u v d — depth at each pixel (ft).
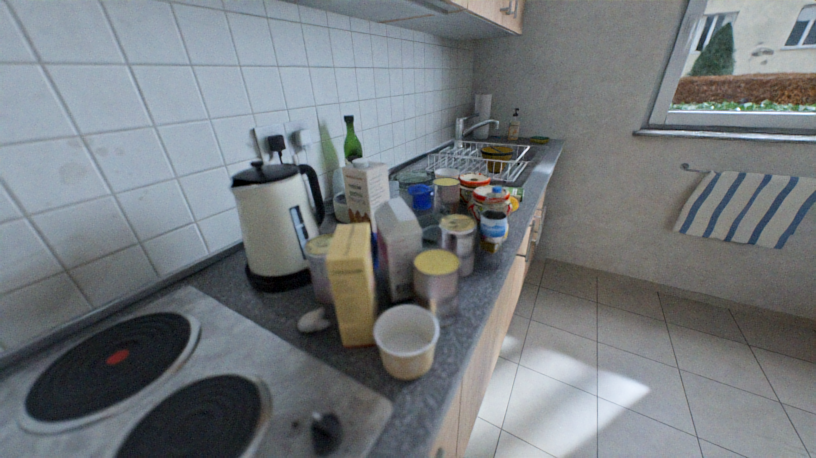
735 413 3.845
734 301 5.414
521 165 4.257
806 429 3.650
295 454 1.025
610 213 5.858
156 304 1.756
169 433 1.061
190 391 1.204
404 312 1.436
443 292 1.417
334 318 1.627
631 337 4.991
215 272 2.064
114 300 1.718
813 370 4.346
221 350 1.436
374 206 2.067
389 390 1.241
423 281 1.412
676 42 4.637
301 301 1.762
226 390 1.203
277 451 1.035
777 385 4.162
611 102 5.110
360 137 3.393
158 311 1.701
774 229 4.523
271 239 1.730
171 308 1.720
